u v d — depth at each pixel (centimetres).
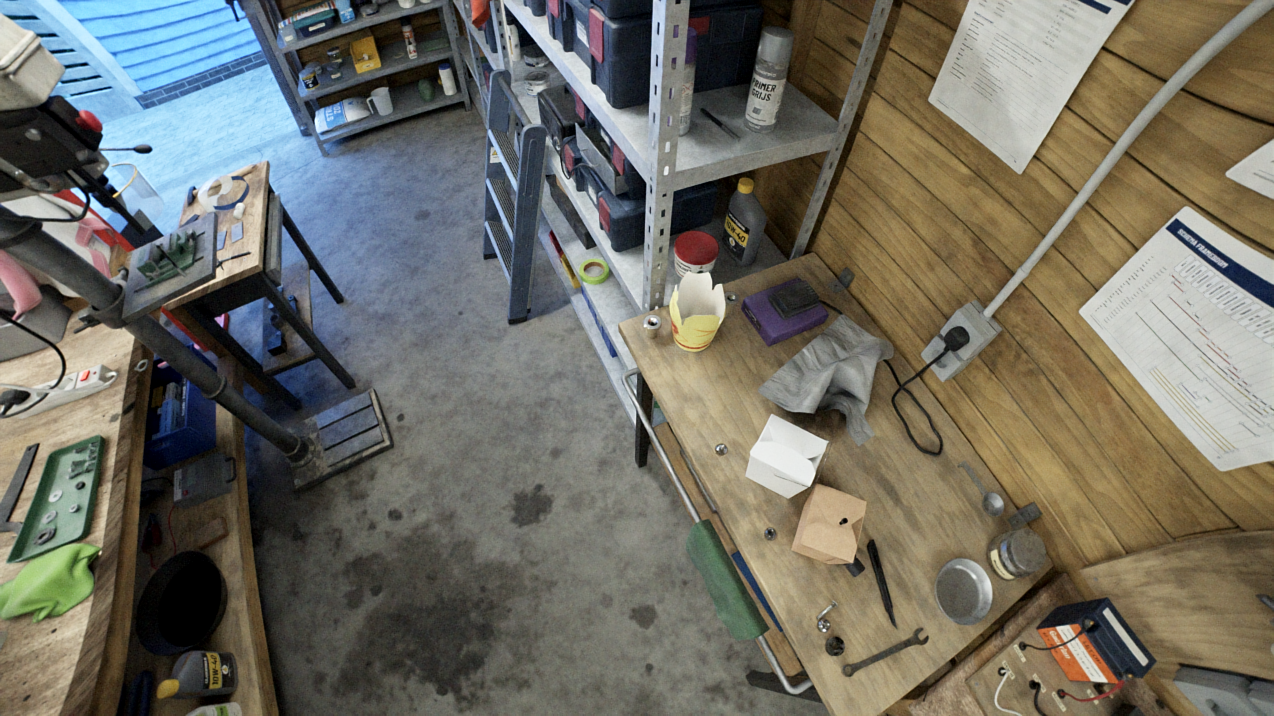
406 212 257.3
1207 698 57.0
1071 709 64.9
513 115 181.4
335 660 140.2
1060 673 68.1
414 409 193.5
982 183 75.9
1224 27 38.9
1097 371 66.3
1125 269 56.8
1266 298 43.1
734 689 142.3
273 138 303.0
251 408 144.9
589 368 206.5
